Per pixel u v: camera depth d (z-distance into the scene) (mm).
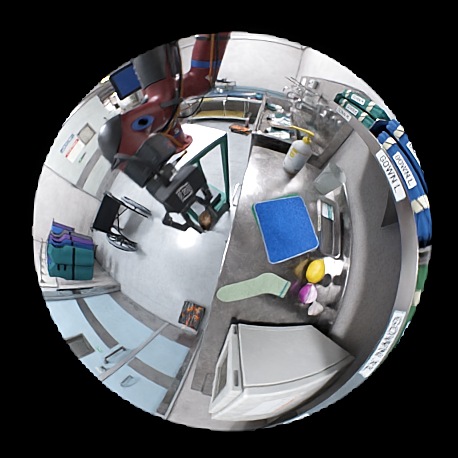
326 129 353
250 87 1070
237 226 403
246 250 385
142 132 105
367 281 173
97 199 1291
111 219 821
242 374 98
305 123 613
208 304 1142
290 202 418
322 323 281
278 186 438
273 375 87
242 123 1834
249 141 1662
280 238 388
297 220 402
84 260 553
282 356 147
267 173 452
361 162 218
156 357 428
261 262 376
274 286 356
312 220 407
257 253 383
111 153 82
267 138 533
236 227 402
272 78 700
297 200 421
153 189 162
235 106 1696
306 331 252
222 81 882
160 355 477
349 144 260
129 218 1369
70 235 417
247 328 289
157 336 719
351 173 303
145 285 1167
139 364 240
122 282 1152
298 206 415
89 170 781
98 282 772
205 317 1103
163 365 373
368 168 185
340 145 335
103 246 1266
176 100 110
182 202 139
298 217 405
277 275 366
